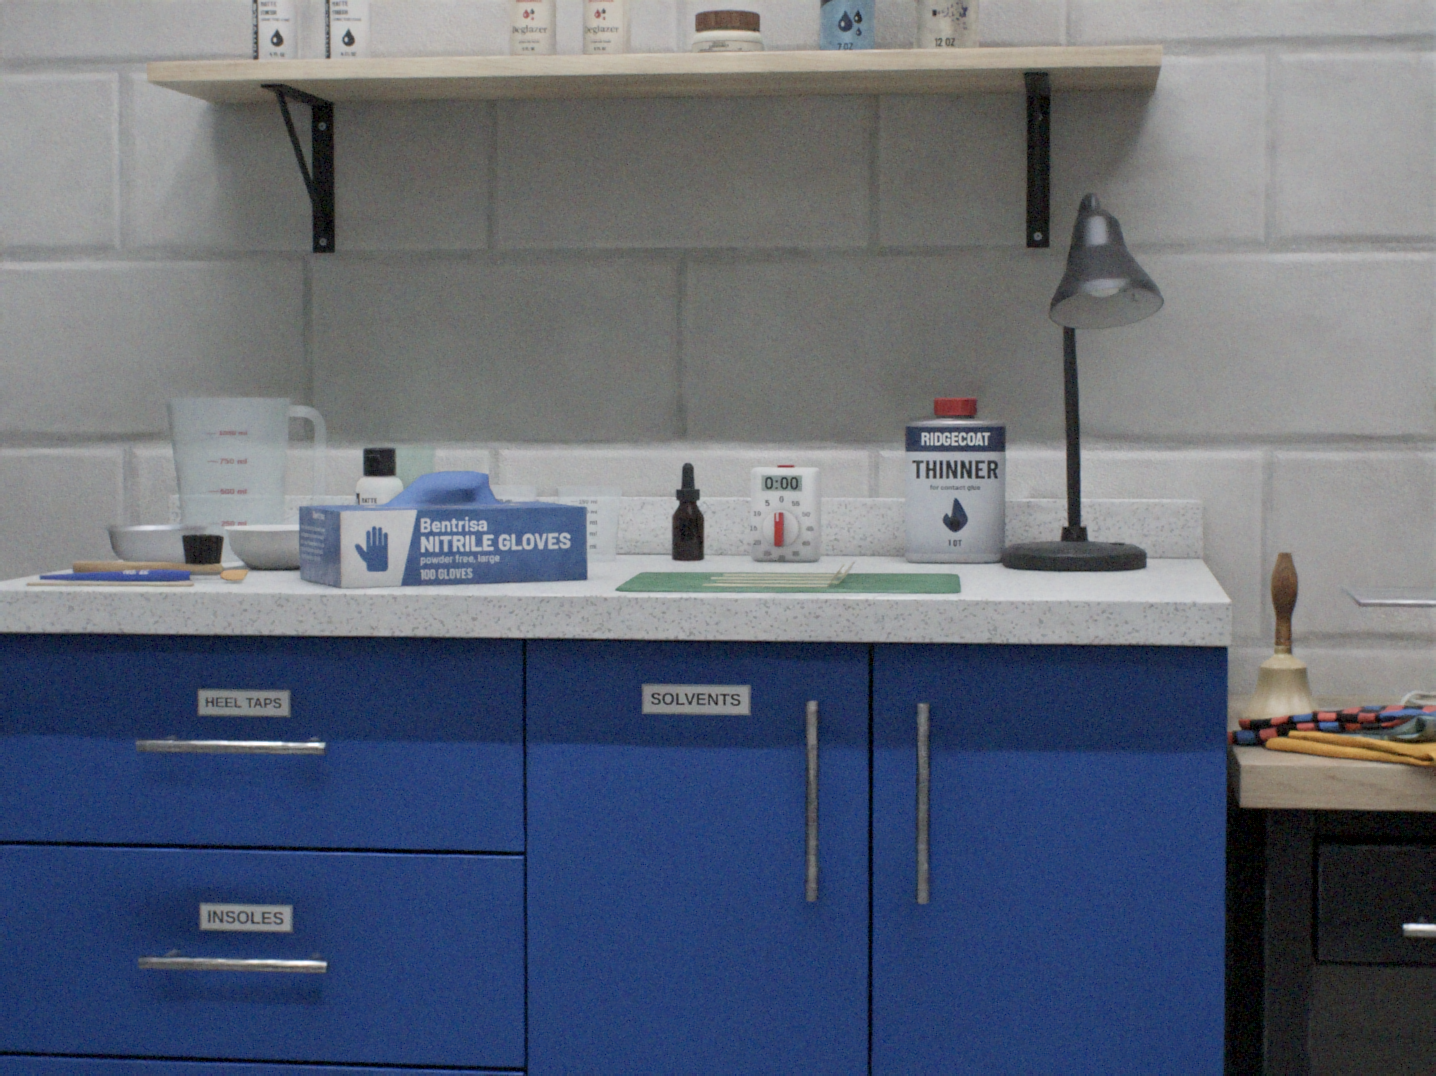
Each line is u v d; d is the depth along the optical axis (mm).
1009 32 2872
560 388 2953
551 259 2947
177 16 2986
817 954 2380
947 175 2888
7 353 3031
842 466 2919
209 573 2509
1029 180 2872
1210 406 2866
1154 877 2339
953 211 2889
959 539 2770
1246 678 2875
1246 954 2824
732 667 2376
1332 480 2853
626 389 2944
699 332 2931
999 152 2880
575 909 2406
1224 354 2861
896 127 2892
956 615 2324
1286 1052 2387
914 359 2903
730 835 2384
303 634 2399
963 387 2898
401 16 2954
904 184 2894
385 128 2963
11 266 3025
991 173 2882
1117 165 2865
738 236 2920
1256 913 2820
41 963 2472
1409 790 2322
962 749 2354
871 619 2334
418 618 2385
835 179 2904
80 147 3008
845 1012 2380
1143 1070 2349
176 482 3014
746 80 2755
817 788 2331
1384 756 2335
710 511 2914
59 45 3005
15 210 3021
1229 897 2890
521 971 2415
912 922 2368
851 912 2374
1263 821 2415
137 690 2447
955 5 2738
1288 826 2377
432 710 2413
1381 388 2842
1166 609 2301
